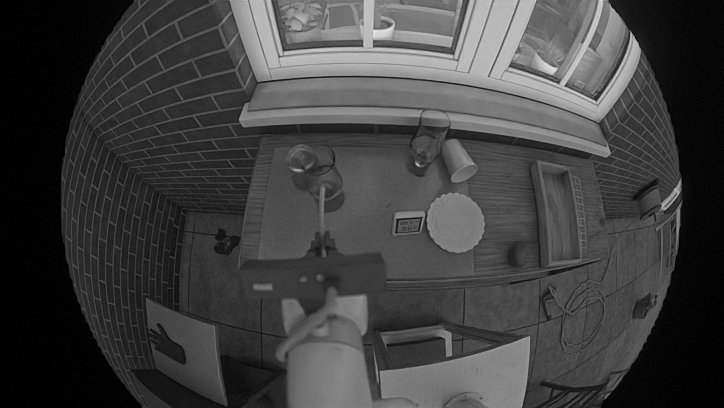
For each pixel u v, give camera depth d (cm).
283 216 64.8
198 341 63.4
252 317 139.8
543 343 131.8
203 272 147.8
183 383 54.4
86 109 34.5
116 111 49.9
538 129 63.0
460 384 51.4
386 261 61.5
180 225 151.9
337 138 73.2
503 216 66.0
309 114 62.0
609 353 112.2
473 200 67.5
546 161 73.0
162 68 43.0
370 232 63.8
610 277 145.4
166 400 32.7
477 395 48.8
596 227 64.8
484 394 49.5
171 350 58.5
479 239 61.1
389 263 61.3
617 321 126.1
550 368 122.3
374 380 128.3
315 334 21.0
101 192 66.7
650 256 146.5
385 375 53.1
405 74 64.6
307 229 63.8
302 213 65.2
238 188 120.4
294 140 72.9
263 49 53.9
